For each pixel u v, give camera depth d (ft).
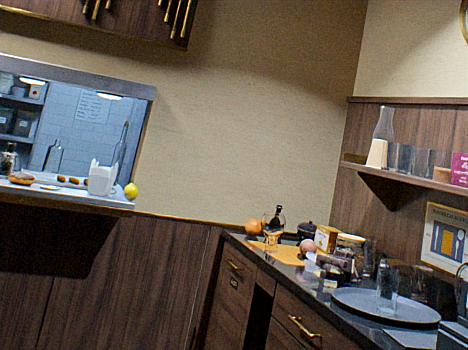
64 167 19.570
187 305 9.468
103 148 20.092
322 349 6.173
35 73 9.025
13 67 8.925
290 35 10.793
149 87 9.621
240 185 10.087
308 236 9.737
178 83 9.931
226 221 9.919
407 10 10.084
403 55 9.837
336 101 10.955
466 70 8.250
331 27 11.121
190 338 9.418
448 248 7.422
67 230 8.976
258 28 10.584
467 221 7.237
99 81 9.350
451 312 6.937
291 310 7.012
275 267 7.558
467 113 7.793
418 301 7.045
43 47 9.236
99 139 20.083
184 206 9.700
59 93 19.815
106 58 9.560
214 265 9.706
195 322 9.479
